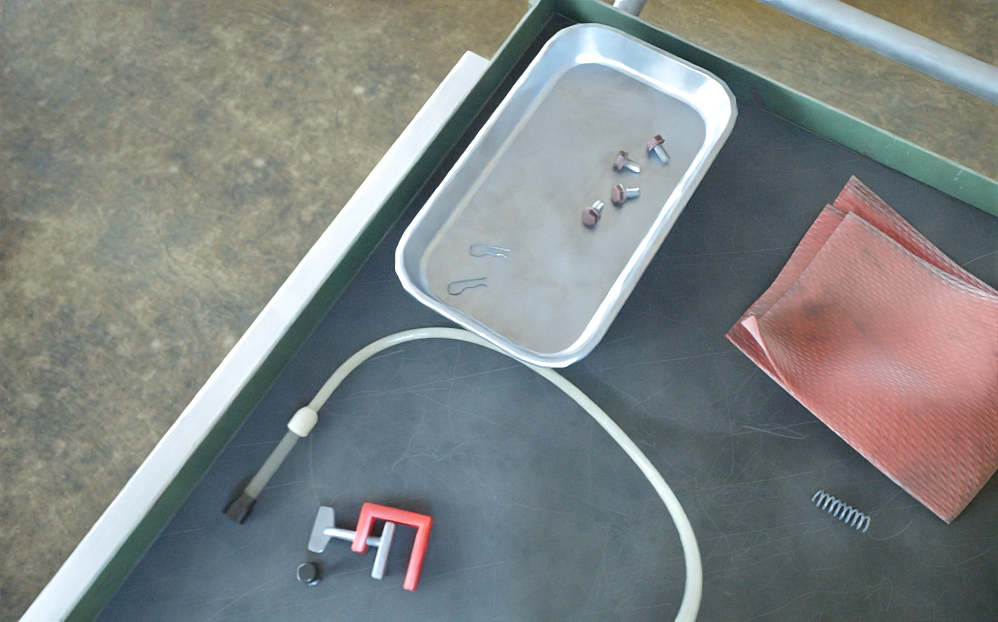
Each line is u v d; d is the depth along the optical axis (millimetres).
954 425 468
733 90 586
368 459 500
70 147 1573
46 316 1444
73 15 1693
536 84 563
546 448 499
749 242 545
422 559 470
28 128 1593
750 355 515
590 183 546
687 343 520
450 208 536
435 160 570
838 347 507
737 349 518
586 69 580
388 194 536
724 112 543
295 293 555
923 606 459
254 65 1629
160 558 483
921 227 544
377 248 553
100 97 1614
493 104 592
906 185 556
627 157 553
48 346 1423
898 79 1563
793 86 1565
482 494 490
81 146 1573
